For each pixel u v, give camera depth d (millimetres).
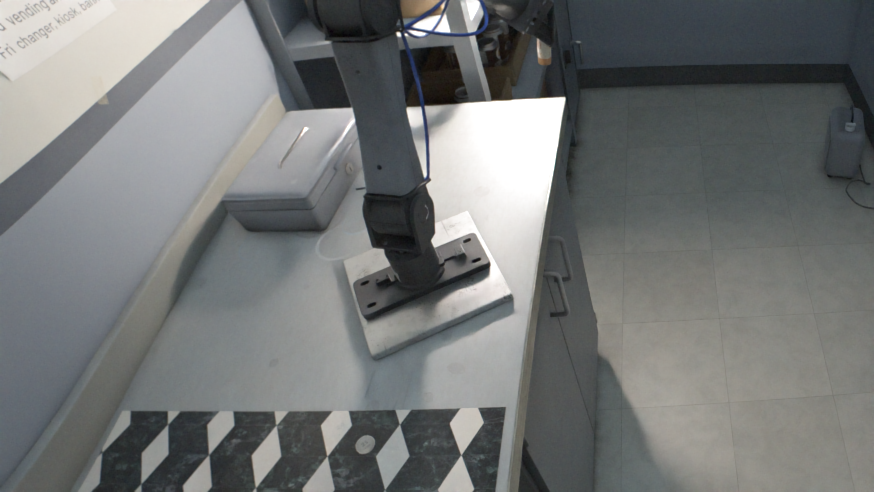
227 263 846
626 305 1930
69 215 628
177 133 819
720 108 2686
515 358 756
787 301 1959
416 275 780
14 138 564
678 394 1721
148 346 731
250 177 859
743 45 2687
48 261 599
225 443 649
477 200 951
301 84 1129
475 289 812
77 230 639
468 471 651
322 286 822
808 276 2034
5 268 552
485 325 788
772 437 1639
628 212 2217
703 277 2018
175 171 816
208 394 693
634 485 1536
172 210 810
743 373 1774
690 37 2634
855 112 2308
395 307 786
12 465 546
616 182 2328
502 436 683
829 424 1669
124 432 645
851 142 2224
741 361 1802
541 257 889
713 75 2790
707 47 2680
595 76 2736
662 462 1582
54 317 603
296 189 841
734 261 2069
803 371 1784
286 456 646
